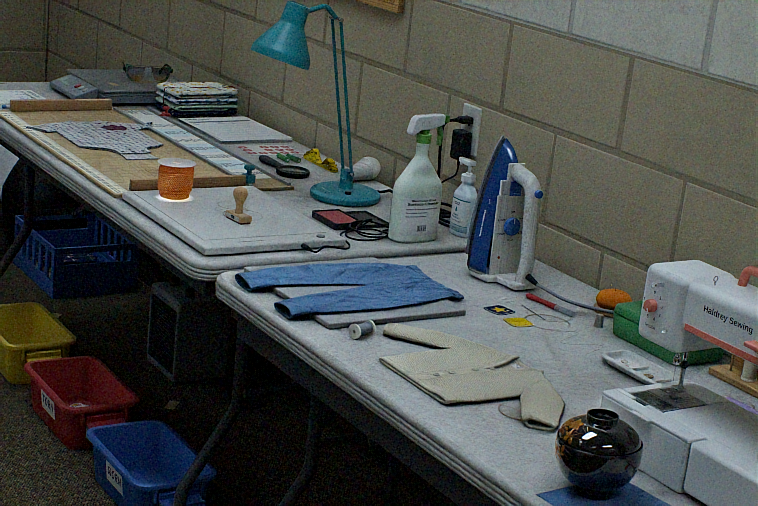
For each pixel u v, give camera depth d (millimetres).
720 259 2794
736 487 2032
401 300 2787
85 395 4091
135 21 5077
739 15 2714
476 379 2465
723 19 2749
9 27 5729
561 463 2068
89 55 5459
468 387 2425
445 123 3400
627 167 3000
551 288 3032
